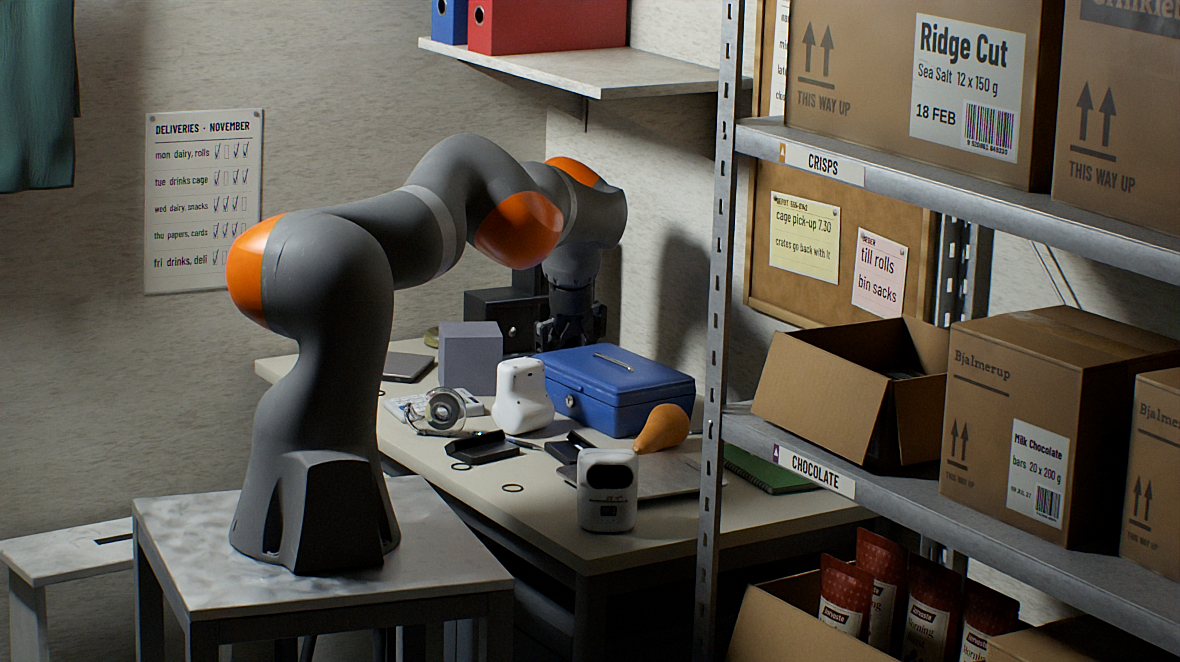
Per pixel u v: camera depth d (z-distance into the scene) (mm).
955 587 3028
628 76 3653
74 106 3670
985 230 3254
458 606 3034
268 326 3062
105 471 3914
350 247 3010
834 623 3049
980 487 2690
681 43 3851
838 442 2864
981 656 2968
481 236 3360
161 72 3807
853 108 2834
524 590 3436
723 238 3001
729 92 2955
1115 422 2582
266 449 3076
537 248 3372
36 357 3797
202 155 3880
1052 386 2572
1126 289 3025
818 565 3676
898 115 2764
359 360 3030
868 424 2824
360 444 3087
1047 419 2584
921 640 3061
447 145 3365
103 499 3923
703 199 3844
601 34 3940
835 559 3064
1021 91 2580
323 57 3967
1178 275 2323
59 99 3620
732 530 3244
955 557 3384
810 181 3570
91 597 3952
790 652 3020
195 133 3864
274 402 3069
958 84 2668
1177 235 2381
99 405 3880
